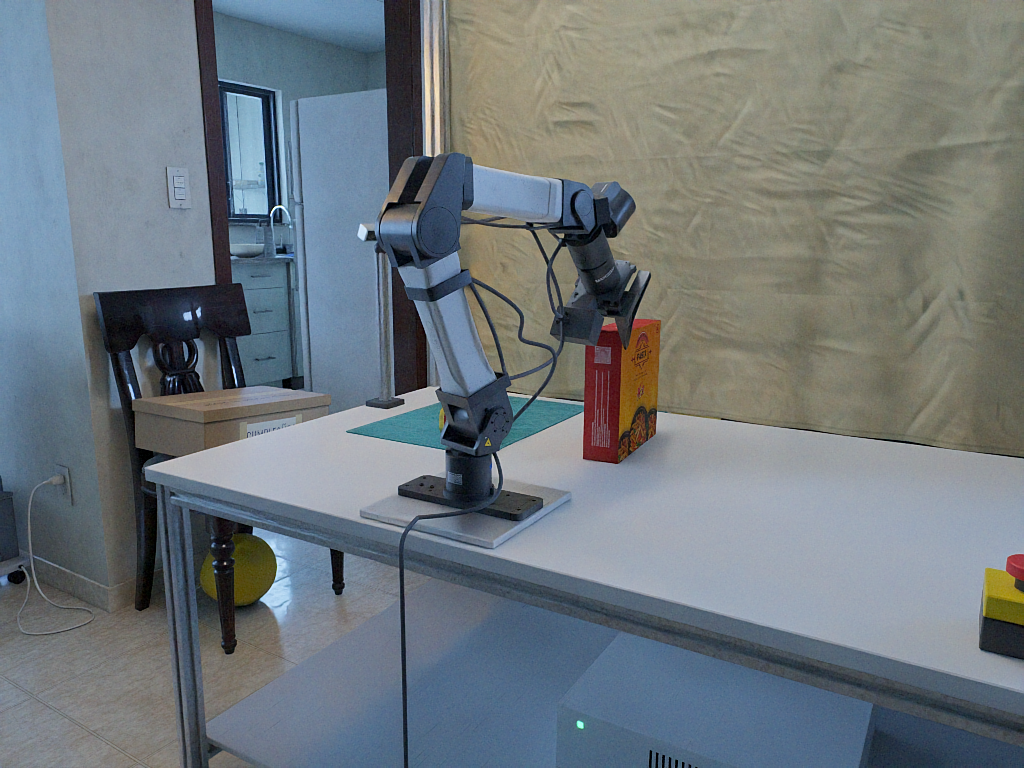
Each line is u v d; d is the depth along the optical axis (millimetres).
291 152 3644
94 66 2037
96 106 2052
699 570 864
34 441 2330
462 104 1748
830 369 1436
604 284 1157
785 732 1178
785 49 1382
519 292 1749
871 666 702
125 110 2117
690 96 1481
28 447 2357
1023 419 1297
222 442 1971
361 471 1210
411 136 3090
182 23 2228
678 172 1516
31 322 2223
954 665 681
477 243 1782
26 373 2288
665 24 1480
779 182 1422
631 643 1425
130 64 2115
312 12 5058
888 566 878
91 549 2252
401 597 936
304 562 2574
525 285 1735
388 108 3130
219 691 1861
